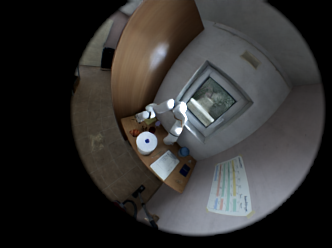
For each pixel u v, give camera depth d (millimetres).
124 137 616
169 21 165
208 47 423
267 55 242
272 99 319
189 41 433
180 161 589
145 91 559
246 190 106
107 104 616
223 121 587
